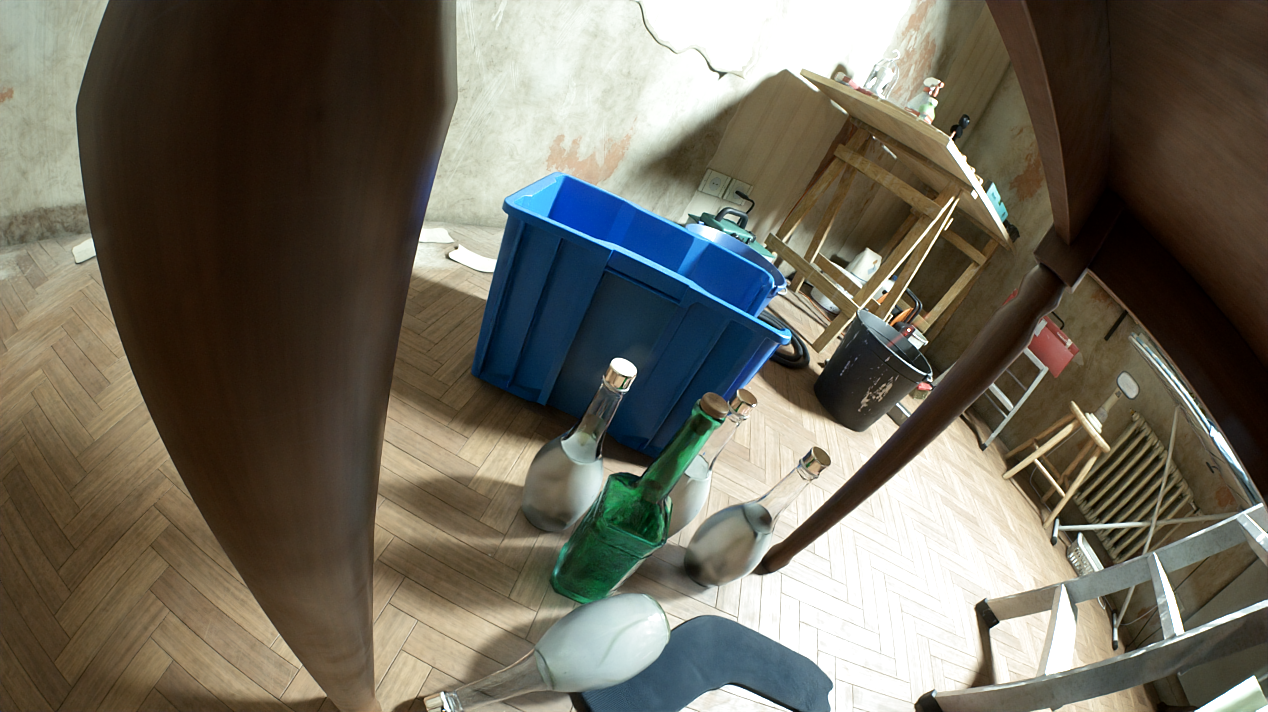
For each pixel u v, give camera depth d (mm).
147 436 455
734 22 1020
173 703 283
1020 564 1079
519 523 615
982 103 1635
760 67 1167
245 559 89
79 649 251
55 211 529
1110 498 1297
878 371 1060
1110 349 1352
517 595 538
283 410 60
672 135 1258
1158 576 391
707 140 1318
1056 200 235
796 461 972
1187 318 207
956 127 1292
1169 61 64
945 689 635
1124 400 1300
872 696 586
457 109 958
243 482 67
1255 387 134
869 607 729
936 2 1091
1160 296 234
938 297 2150
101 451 404
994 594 907
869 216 1978
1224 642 168
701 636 573
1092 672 355
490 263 1084
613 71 1035
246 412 56
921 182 1944
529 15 845
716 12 981
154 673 291
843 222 1927
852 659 630
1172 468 1007
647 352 694
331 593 115
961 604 829
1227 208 89
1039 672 452
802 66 1206
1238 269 108
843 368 1146
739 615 629
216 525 80
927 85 1109
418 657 439
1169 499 1007
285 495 74
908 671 644
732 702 522
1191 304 200
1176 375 1030
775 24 1059
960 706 534
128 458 422
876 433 1249
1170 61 63
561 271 625
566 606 551
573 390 773
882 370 1052
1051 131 147
